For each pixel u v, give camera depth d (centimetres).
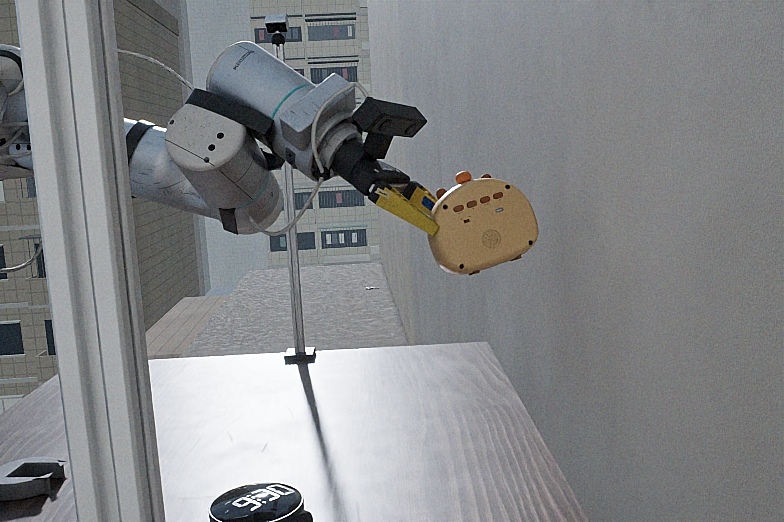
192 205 101.8
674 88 76.2
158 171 99.6
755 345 63.6
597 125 100.2
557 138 119.4
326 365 148.8
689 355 76.5
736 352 66.9
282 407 125.3
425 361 148.1
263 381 140.3
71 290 20.4
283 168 149.4
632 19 85.9
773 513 62.0
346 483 95.3
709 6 67.8
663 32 77.9
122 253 20.9
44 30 19.4
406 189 90.9
